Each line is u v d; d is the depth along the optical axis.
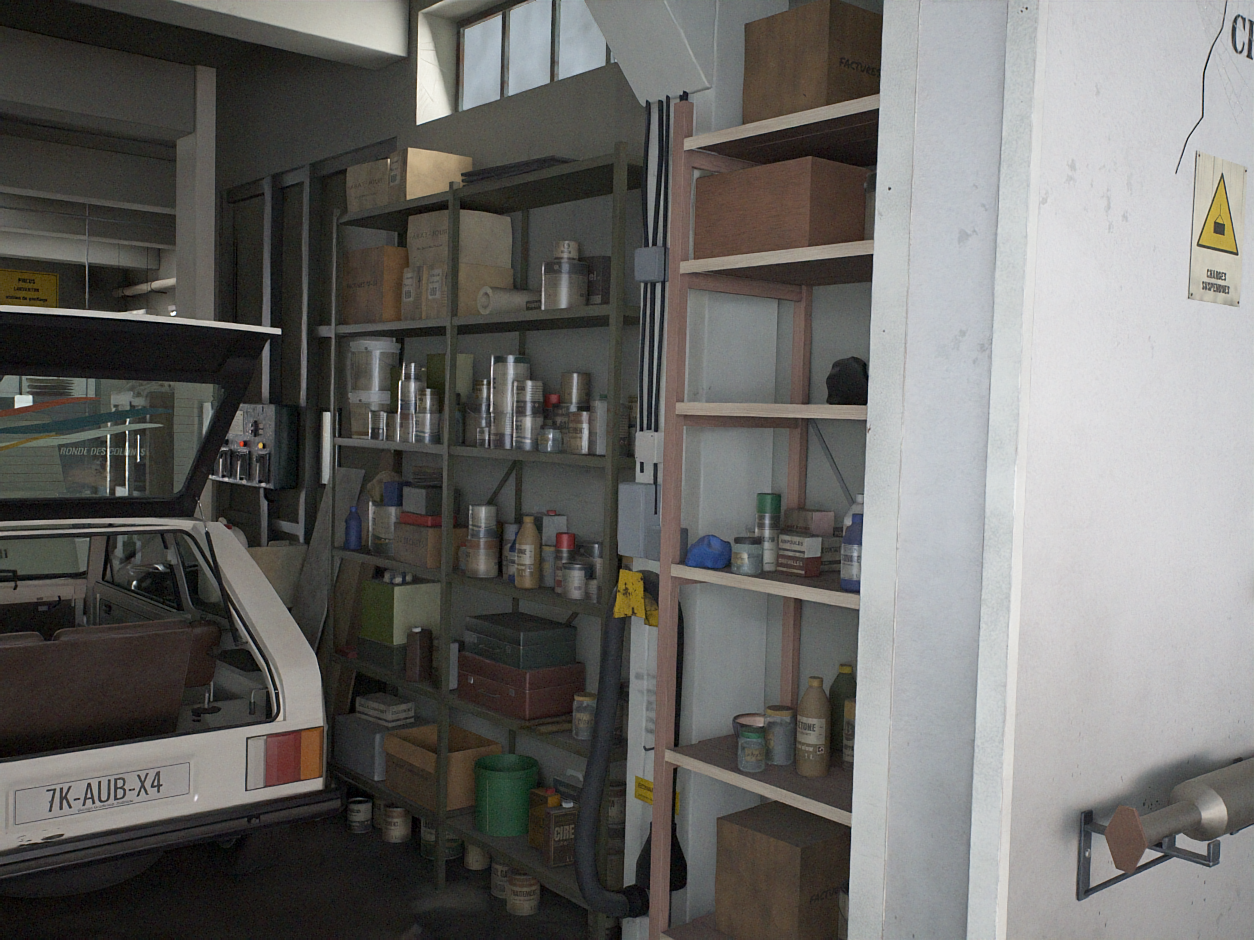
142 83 6.781
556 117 4.524
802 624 3.616
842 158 3.300
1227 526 2.330
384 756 4.994
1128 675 2.120
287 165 6.302
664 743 3.281
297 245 6.382
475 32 5.329
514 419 4.185
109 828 3.783
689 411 3.193
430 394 4.665
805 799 2.896
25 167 9.053
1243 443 2.354
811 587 2.876
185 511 4.560
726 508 3.580
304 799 4.127
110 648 4.346
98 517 4.380
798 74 3.071
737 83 3.510
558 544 4.088
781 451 3.674
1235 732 2.402
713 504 3.545
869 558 2.104
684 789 3.577
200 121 6.976
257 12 4.897
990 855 1.899
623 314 3.745
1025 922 1.952
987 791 1.901
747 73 3.209
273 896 4.467
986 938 1.906
